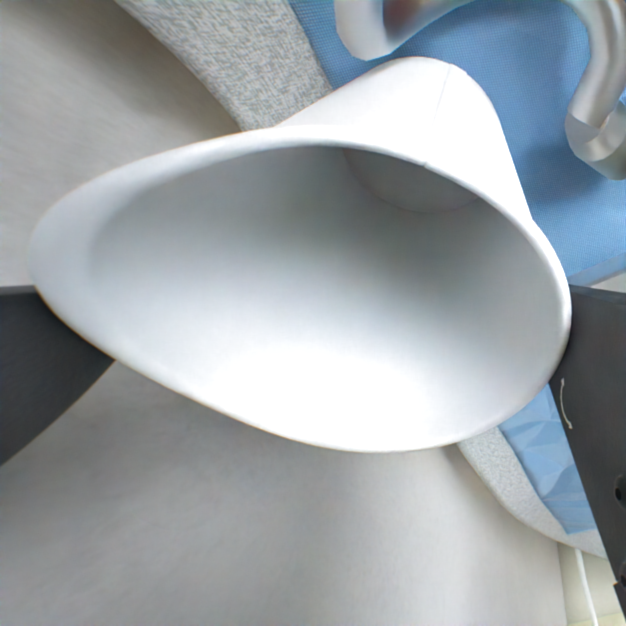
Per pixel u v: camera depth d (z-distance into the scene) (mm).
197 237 93
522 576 497
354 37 99
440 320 146
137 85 183
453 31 156
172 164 65
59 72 167
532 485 352
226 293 104
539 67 169
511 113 177
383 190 180
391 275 158
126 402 146
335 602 204
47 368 79
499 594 410
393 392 127
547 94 175
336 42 151
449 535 344
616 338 84
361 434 115
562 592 668
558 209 207
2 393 75
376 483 265
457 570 339
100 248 74
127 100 177
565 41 165
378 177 176
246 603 168
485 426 115
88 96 169
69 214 68
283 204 128
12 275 139
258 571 172
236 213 105
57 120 160
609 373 87
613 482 86
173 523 151
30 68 163
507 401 115
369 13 93
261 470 181
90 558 139
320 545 203
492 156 103
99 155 162
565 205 206
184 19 145
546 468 340
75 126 162
